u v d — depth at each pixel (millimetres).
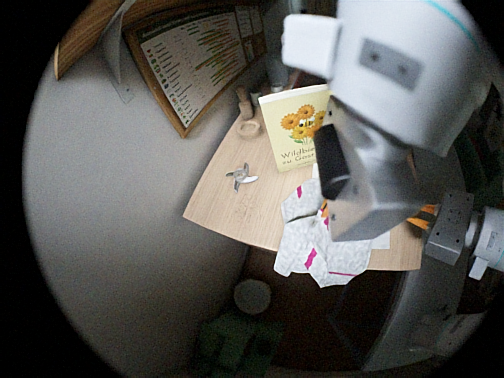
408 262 242
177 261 386
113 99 153
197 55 303
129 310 168
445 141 390
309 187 352
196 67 318
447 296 164
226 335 387
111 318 98
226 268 734
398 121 56
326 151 129
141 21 115
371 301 688
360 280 791
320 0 624
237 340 373
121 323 120
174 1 119
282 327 628
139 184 256
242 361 451
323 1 625
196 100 363
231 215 369
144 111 232
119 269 184
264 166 433
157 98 244
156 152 291
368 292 730
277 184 399
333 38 54
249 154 463
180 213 397
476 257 62
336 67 70
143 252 264
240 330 488
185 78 300
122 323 123
